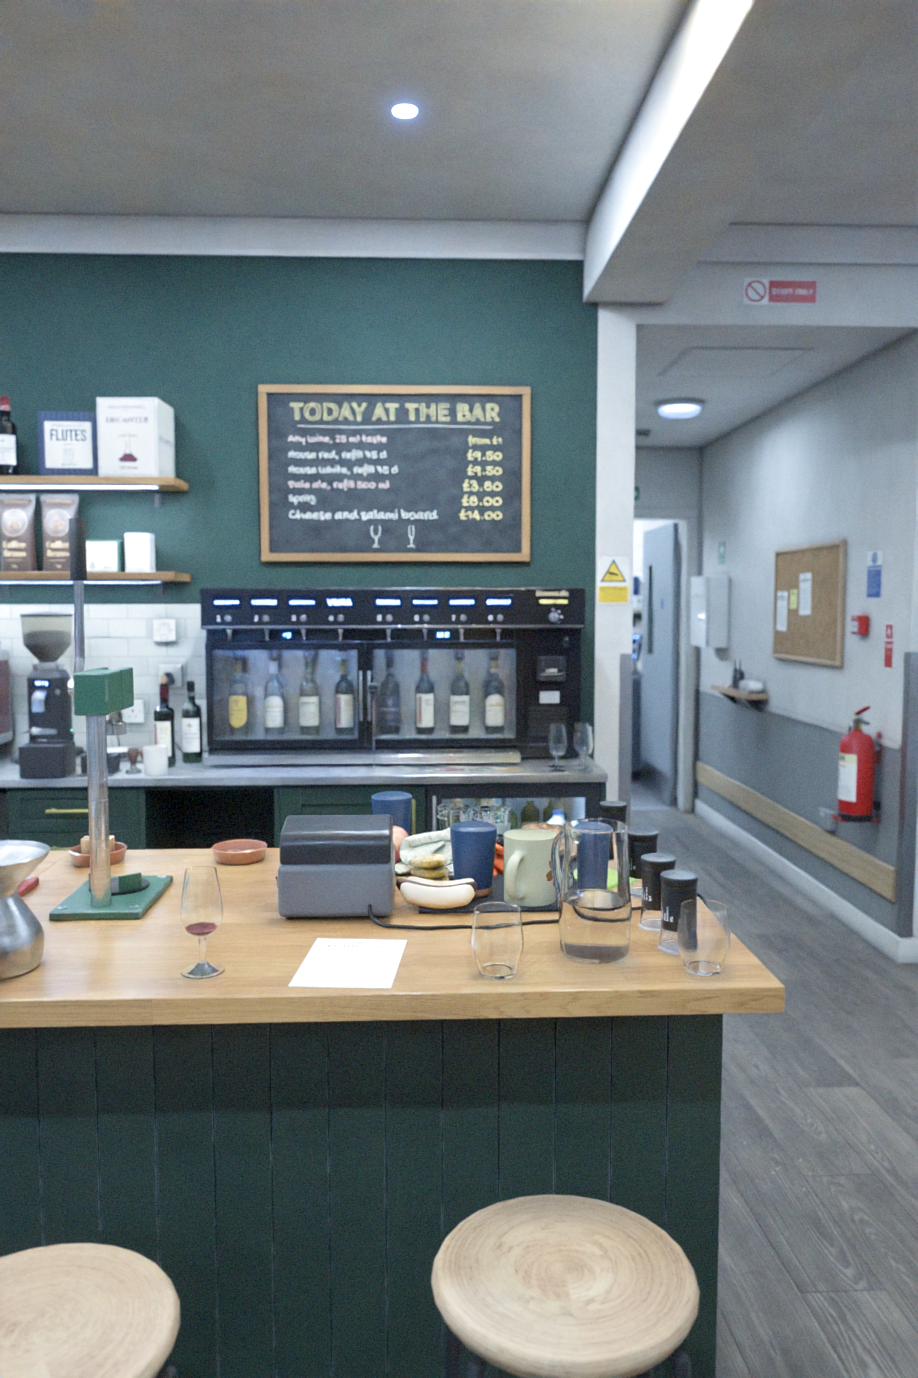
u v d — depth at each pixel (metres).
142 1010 1.425
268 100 2.940
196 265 3.922
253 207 3.731
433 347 3.986
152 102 2.951
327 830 1.785
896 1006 3.800
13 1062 1.677
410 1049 1.705
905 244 3.986
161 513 3.992
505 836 1.860
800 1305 2.181
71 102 2.950
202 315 3.938
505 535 4.048
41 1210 1.700
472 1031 1.707
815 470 5.145
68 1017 1.422
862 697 4.619
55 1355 1.116
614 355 4.020
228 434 3.979
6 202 3.681
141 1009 1.425
